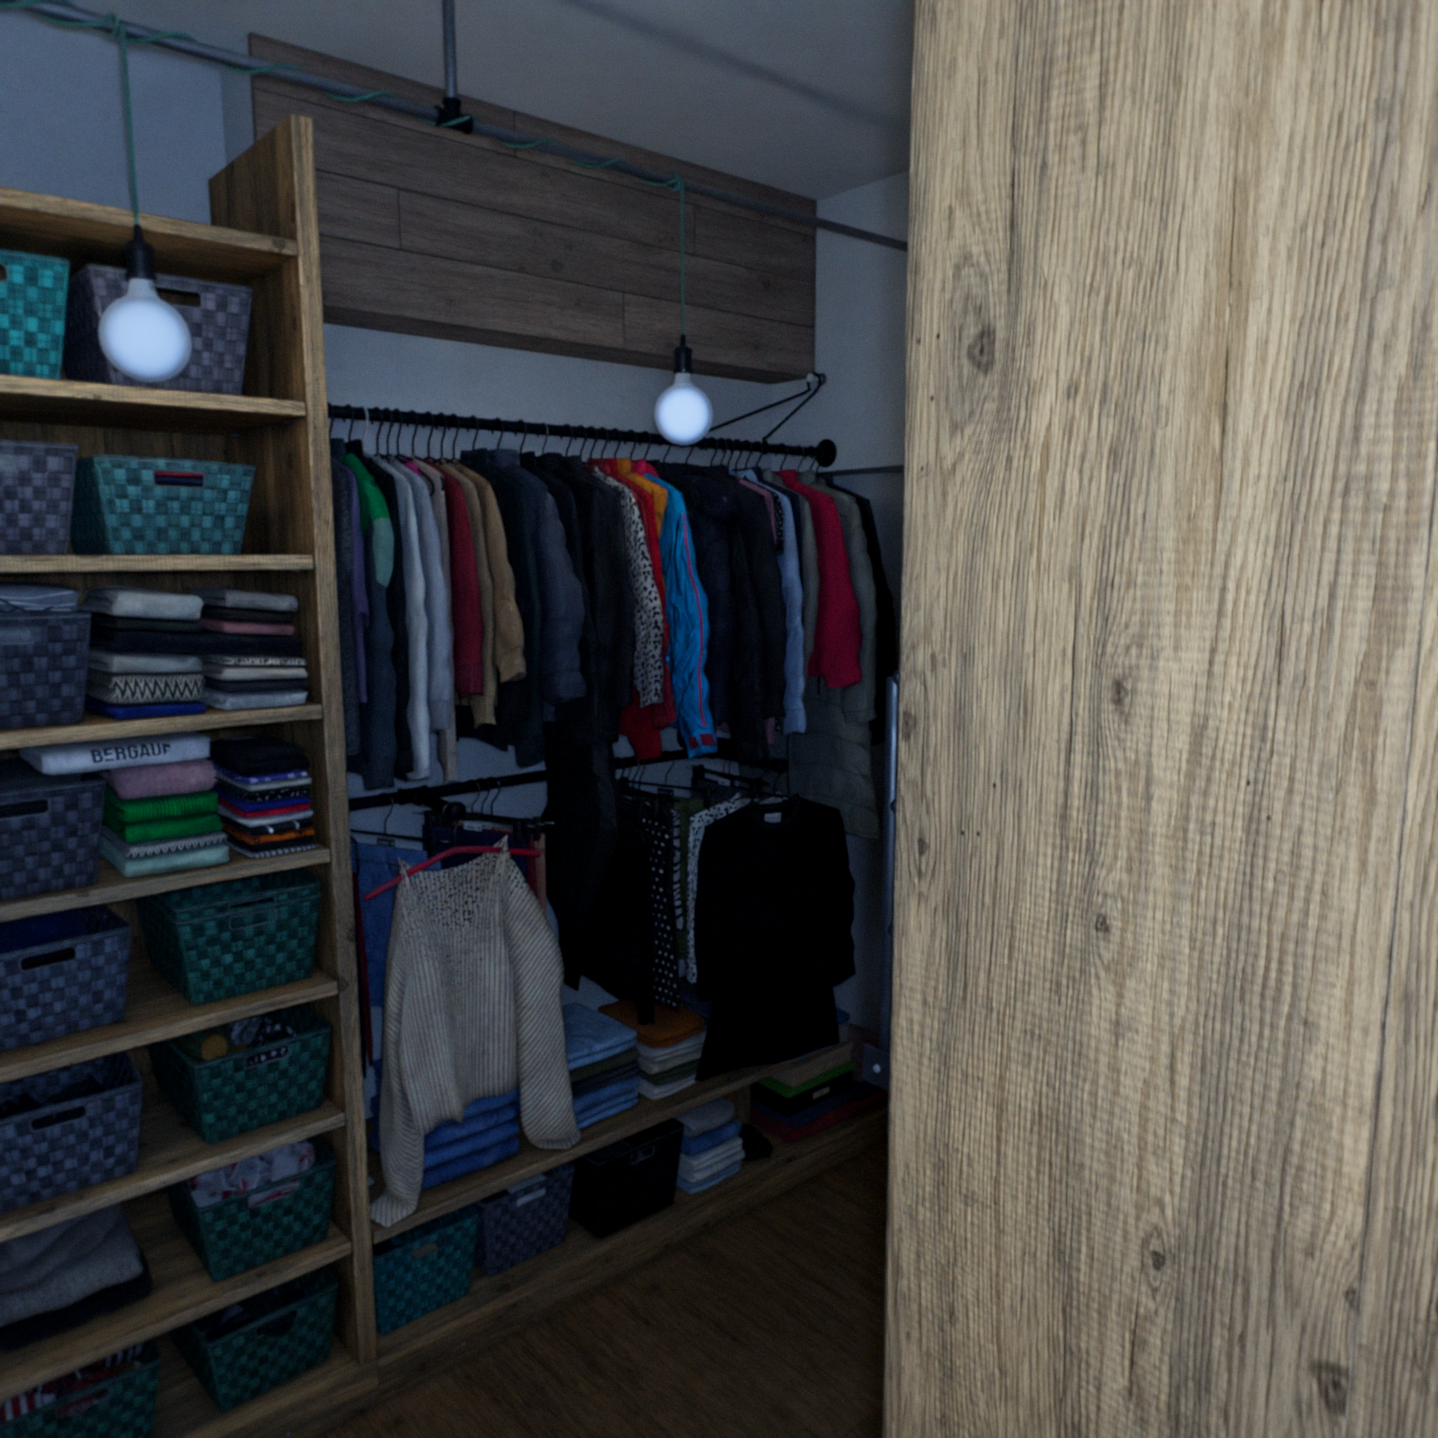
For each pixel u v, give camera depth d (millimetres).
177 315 1651
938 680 719
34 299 1788
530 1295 2655
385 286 2445
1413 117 491
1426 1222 532
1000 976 705
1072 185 616
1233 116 548
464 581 2333
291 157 2020
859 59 2339
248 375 2291
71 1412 2052
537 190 2662
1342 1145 558
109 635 1973
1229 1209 606
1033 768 672
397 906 2394
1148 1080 635
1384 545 517
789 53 2310
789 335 3251
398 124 2424
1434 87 484
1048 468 644
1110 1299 668
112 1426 2119
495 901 2580
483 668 2395
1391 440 510
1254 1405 606
